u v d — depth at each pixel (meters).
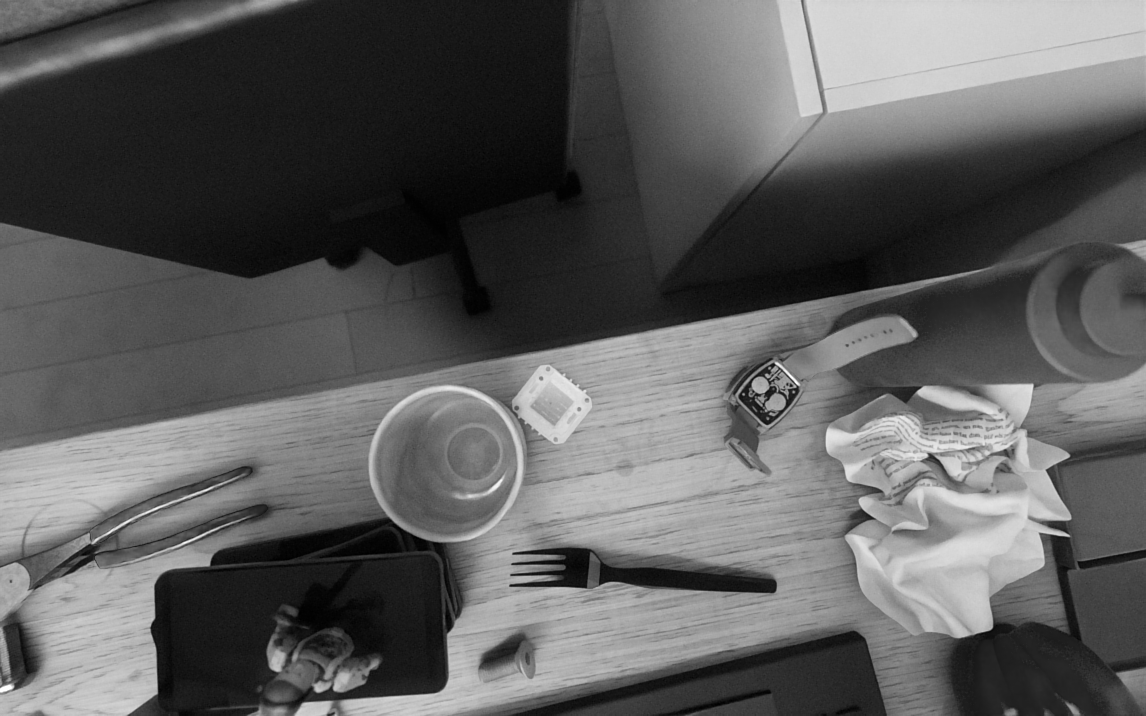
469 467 0.348
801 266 1.071
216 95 0.279
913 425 0.320
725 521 0.354
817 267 1.104
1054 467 0.339
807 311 0.359
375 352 1.101
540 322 1.102
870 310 0.318
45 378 1.102
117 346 1.104
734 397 0.342
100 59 0.233
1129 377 0.356
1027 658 0.300
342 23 0.253
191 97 0.274
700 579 0.345
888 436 0.342
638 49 0.829
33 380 1.102
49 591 0.354
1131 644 0.347
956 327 0.238
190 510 0.356
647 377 0.358
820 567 0.353
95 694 0.352
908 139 0.467
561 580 0.350
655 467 0.356
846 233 0.825
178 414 1.098
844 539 0.353
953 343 0.241
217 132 0.311
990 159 0.572
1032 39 0.385
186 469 0.357
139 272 1.109
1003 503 0.306
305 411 0.358
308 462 0.356
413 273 1.107
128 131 0.287
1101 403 0.356
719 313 1.102
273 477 0.356
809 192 0.571
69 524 0.356
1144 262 0.190
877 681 0.338
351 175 0.422
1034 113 0.460
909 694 0.350
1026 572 0.343
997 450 0.318
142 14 0.228
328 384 1.099
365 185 0.449
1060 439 0.355
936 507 0.335
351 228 0.506
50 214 0.348
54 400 1.100
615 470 0.356
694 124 0.626
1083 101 0.453
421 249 0.626
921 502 0.335
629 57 0.901
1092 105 0.466
